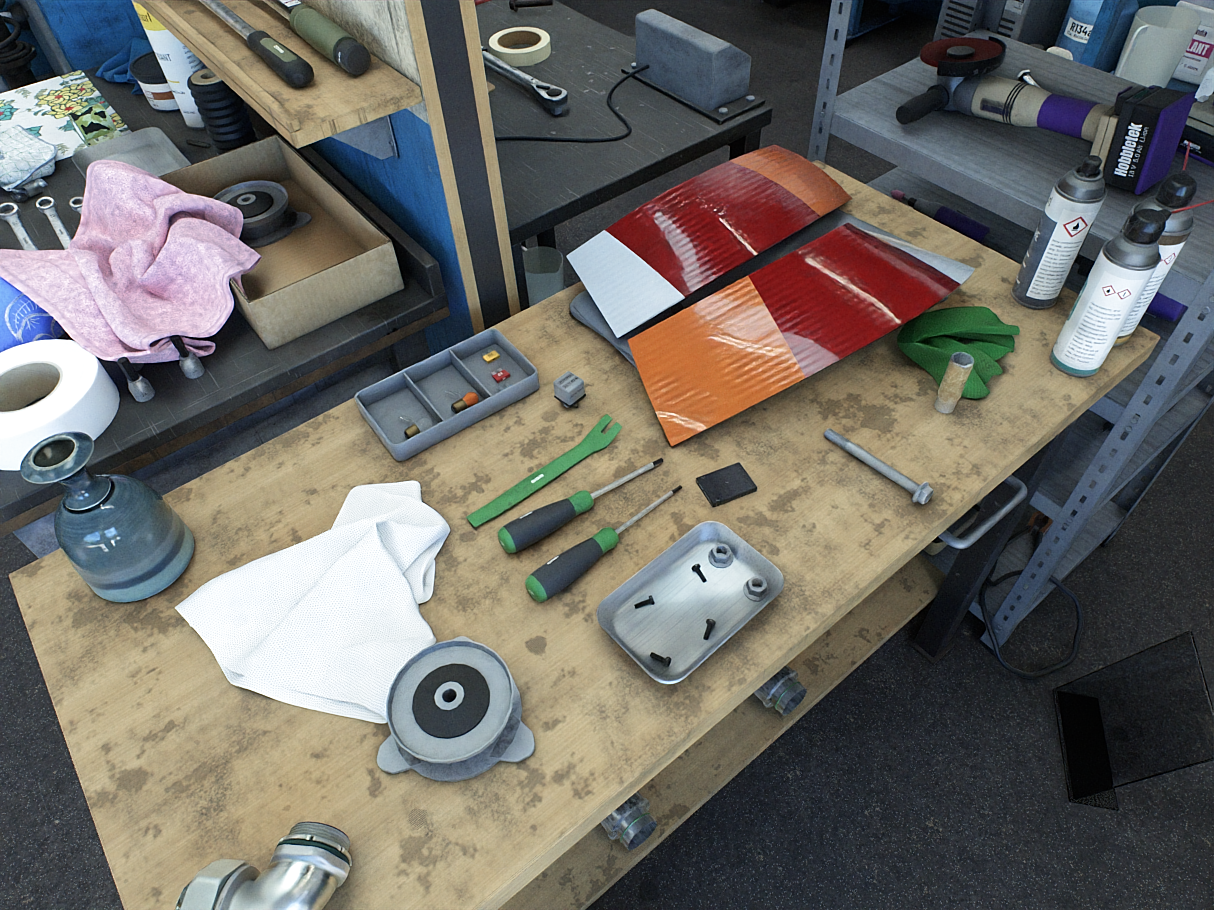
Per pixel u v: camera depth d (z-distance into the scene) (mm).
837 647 1479
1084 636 1691
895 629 1505
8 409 941
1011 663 1658
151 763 729
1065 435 1187
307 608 805
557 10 1635
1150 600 1741
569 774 711
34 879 1451
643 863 1435
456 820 688
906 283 971
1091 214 986
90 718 759
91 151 1316
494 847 673
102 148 1323
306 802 702
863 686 1636
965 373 924
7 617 1808
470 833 681
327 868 624
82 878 1449
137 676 785
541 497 913
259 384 980
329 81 905
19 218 1228
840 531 869
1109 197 1138
